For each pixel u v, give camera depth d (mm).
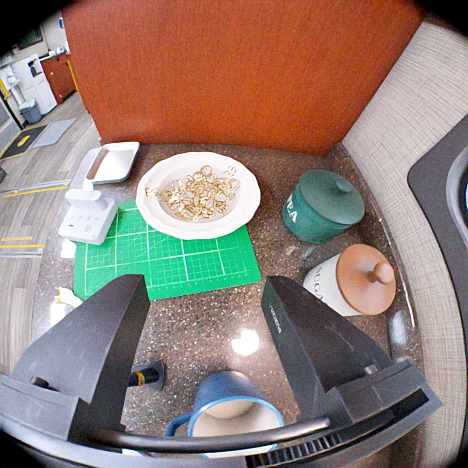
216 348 219
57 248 226
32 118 1449
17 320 726
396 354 236
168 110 290
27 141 1377
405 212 259
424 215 224
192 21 142
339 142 388
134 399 167
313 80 250
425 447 115
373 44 164
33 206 1085
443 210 187
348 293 184
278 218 323
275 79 251
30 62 876
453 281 172
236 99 288
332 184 265
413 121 207
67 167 1310
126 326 66
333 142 398
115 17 104
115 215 267
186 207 257
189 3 113
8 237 924
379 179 307
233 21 149
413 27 108
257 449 108
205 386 164
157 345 206
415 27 106
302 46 189
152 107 276
